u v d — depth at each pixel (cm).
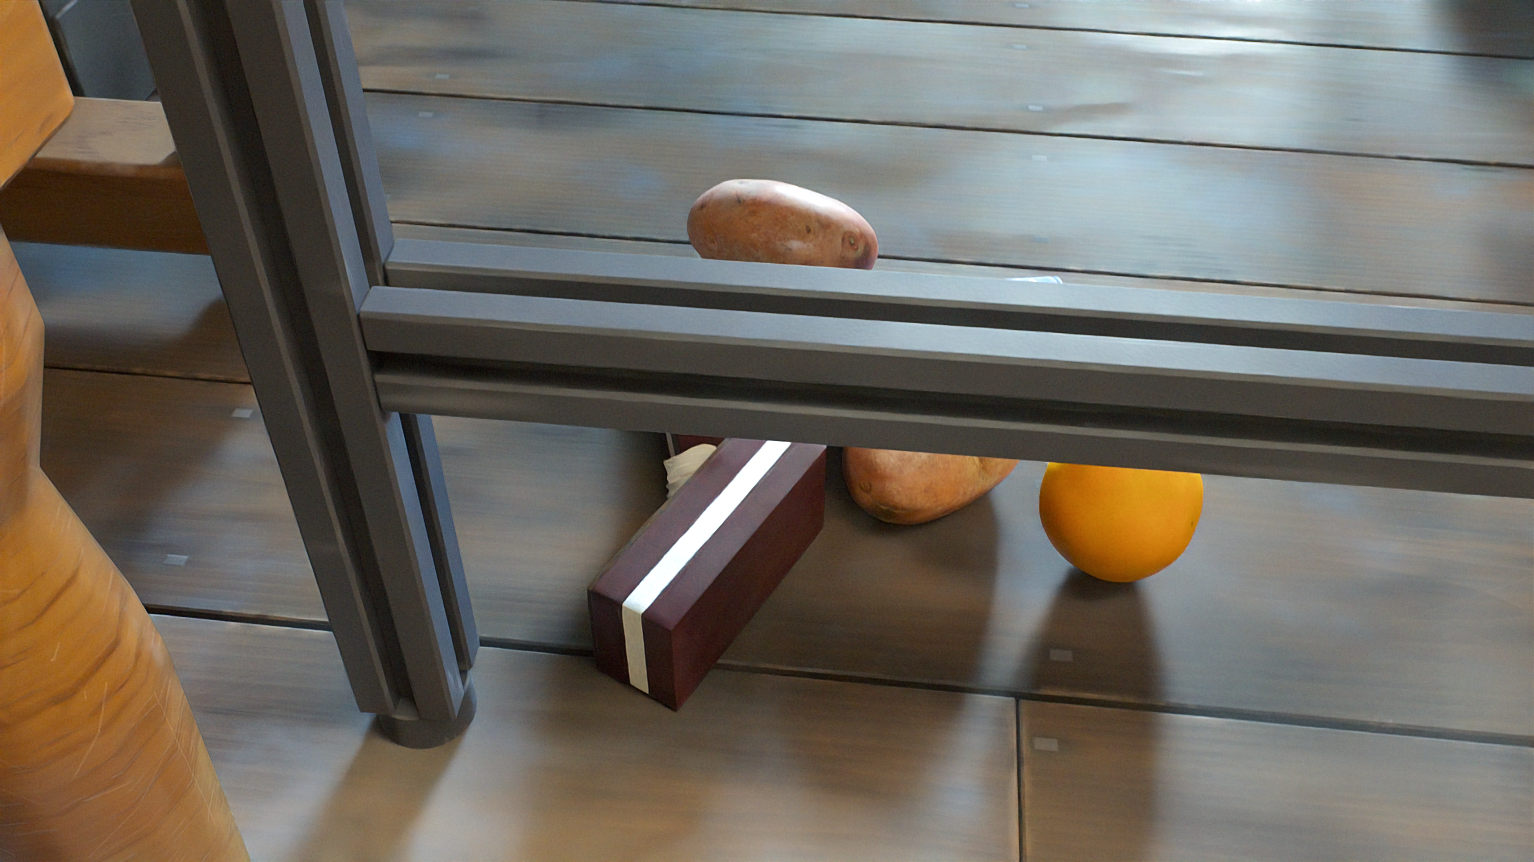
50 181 70.7
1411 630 59.1
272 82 34.4
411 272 41.1
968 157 87.0
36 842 22.4
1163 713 56.0
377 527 45.5
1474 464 38.7
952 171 85.7
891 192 83.9
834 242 71.4
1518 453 38.9
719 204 72.9
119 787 22.4
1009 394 38.8
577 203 82.8
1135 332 39.8
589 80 93.8
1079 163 86.5
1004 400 40.1
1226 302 39.9
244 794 52.8
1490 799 53.0
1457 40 99.2
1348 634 58.9
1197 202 83.4
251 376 41.4
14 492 19.0
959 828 51.9
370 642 49.9
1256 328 39.3
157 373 71.0
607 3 102.8
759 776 53.6
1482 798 53.0
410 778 53.4
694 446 62.8
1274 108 91.8
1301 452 39.1
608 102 91.6
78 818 22.2
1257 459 39.5
